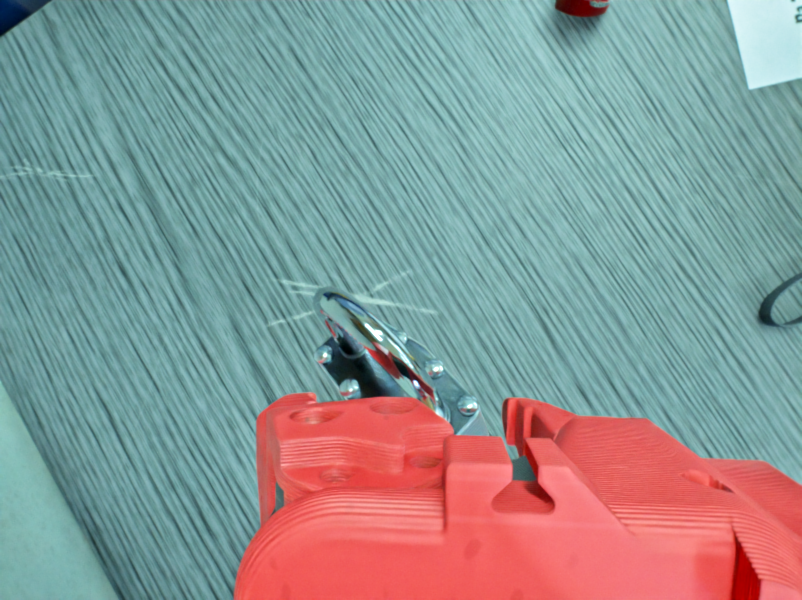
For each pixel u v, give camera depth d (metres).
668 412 0.226
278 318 0.244
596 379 0.229
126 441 0.249
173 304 0.249
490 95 0.237
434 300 0.237
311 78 0.245
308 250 0.243
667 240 0.228
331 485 0.054
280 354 0.243
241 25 0.249
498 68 0.237
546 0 0.235
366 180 0.241
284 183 0.245
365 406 0.069
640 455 0.056
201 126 0.250
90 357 0.252
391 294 0.239
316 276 0.242
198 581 0.244
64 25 0.258
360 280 0.240
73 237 0.255
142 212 0.252
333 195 0.243
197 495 0.245
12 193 0.258
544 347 0.232
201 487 0.245
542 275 0.232
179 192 0.250
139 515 0.248
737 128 0.226
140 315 0.250
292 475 0.056
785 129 0.224
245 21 0.249
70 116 0.256
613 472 0.052
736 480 0.069
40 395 0.254
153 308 0.250
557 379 0.231
